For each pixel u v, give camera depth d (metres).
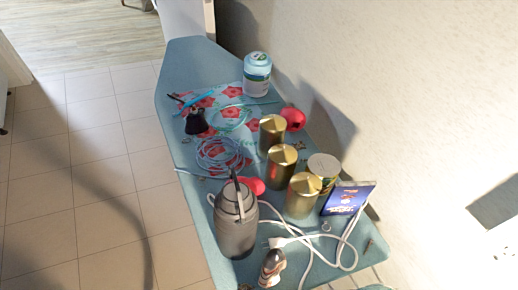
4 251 1.470
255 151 0.880
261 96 1.030
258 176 0.827
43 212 1.608
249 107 0.997
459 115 0.513
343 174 0.929
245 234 0.547
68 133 1.962
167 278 1.430
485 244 0.491
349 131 0.828
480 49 0.449
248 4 1.208
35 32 2.679
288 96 1.124
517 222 0.432
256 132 0.928
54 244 1.504
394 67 0.612
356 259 0.683
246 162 0.853
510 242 0.450
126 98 2.199
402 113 0.630
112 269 1.443
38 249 1.485
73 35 2.679
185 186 0.795
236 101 1.012
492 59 0.438
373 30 0.634
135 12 2.990
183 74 1.092
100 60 2.469
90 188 1.714
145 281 1.417
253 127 0.941
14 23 2.754
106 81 2.307
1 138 1.908
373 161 0.771
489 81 0.451
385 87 0.652
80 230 1.556
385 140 0.704
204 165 0.841
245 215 0.493
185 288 1.407
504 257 0.467
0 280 1.388
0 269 1.418
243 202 0.472
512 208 0.478
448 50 0.496
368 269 0.967
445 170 0.574
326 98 0.885
